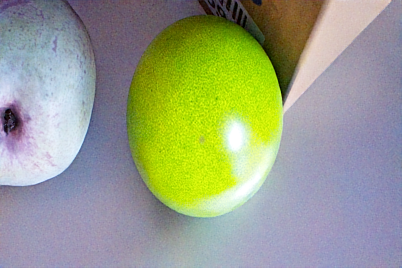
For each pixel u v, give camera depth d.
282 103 0.517
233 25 0.479
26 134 0.466
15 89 0.458
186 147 0.463
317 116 0.534
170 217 0.523
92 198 0.522
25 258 0.516
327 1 0.411
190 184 0.470
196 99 0.459
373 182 0.532
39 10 0.468
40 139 0.466
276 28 0.469
